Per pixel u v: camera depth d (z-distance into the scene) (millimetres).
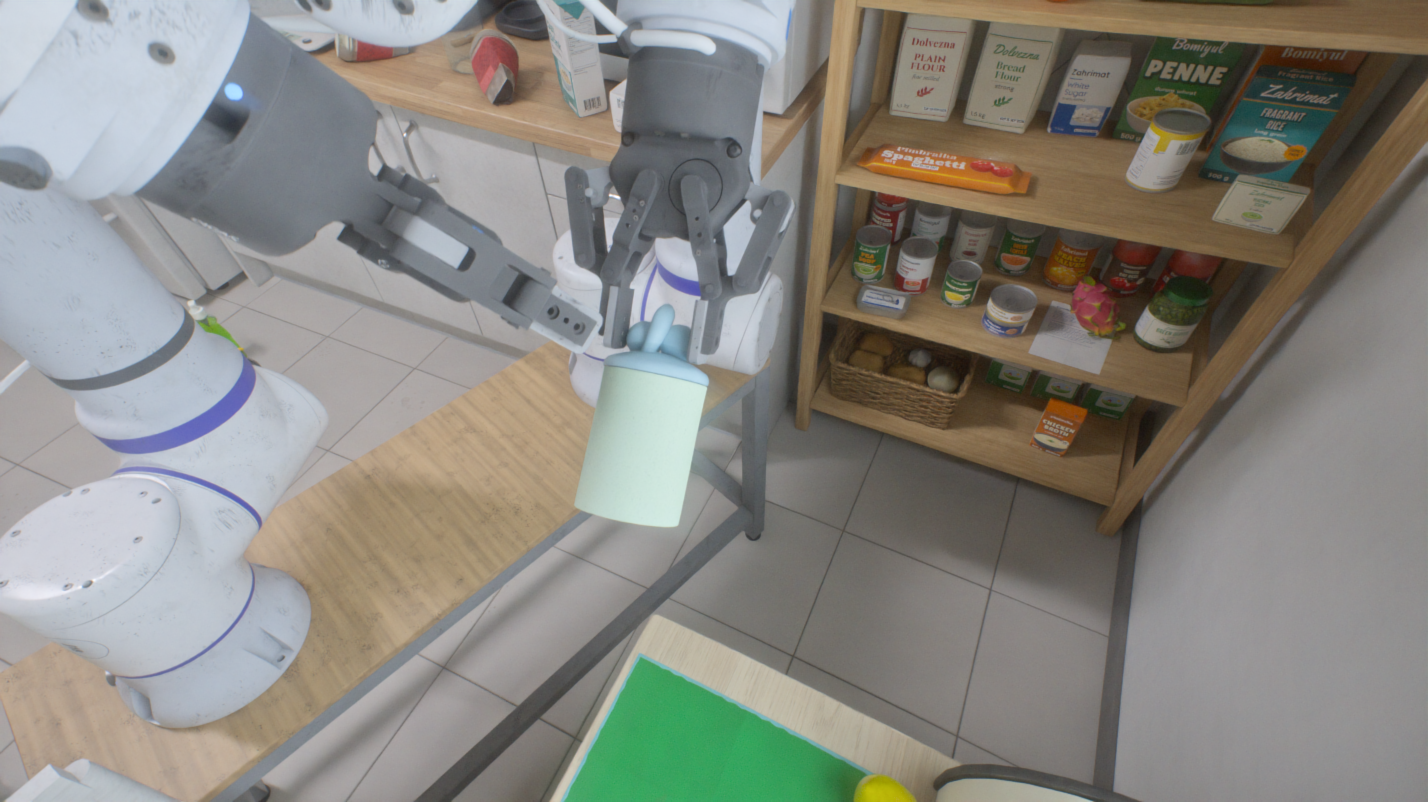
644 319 1081
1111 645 1563
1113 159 1370
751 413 1411
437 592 1054
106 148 232
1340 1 1024
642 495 410
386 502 1159
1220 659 1109
